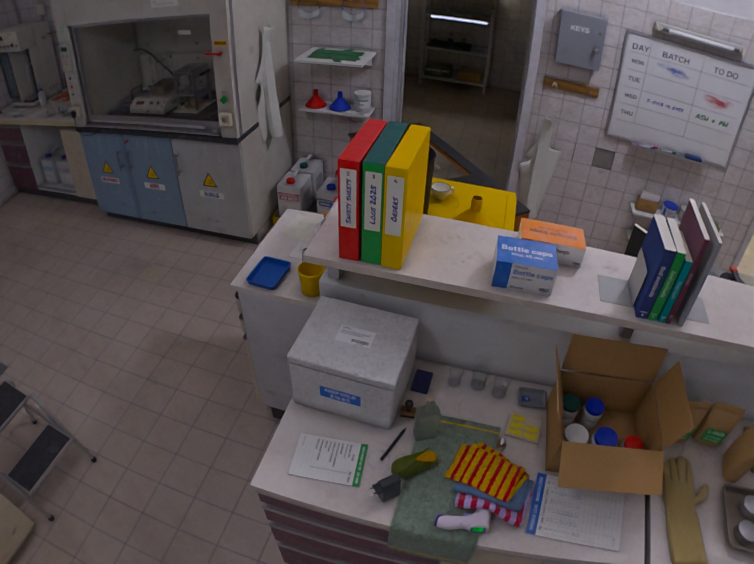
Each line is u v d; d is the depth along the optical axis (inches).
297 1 126.28
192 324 122.24
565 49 113.11
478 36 247.83
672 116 116.48
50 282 132.16
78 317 121.95
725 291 55.13
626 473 49.05
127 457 92.33
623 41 109.47
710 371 57.07
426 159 58.09
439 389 65.90
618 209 139.48
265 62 122.99
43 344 113.68
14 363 107.88
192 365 112.33
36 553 73.23
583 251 56.13
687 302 48.99
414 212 57.42
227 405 104.41
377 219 53.20
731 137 113.20
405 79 266.19
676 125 117.56
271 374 92.87
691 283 48.76
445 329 65.35
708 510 49.90
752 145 112.40
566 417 59.66
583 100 123.18
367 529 55.05
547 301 53.06
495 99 248.64
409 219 55.07
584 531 49.63
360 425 61.36
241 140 124.39
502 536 50.02
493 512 50.64
